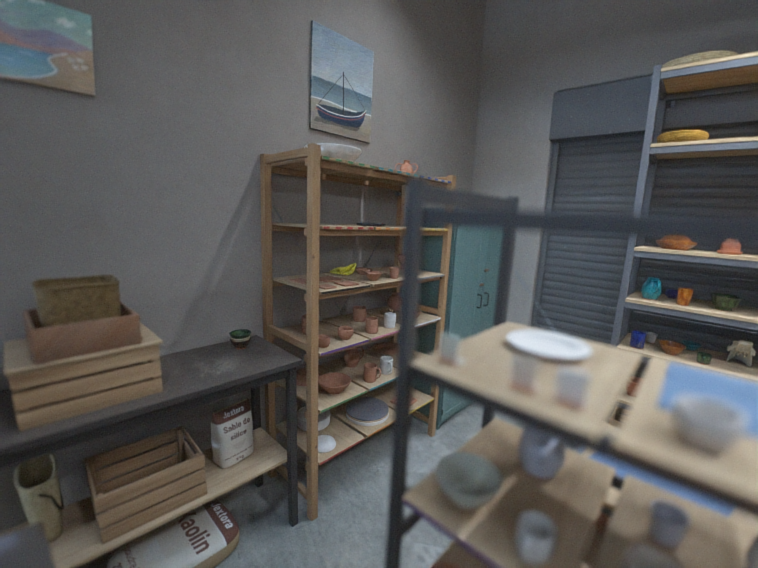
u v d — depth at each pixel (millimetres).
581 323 3012
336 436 2132
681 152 1970
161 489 1396
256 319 2022
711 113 2181
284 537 1804
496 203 944
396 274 2184
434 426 2742
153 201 1550
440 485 841
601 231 493
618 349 869
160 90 1495
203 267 1758
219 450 1694
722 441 441
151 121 1492
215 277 1811
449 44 2899
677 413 486
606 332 2886
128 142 1445
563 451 857
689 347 2258
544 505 787
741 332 2294
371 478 2269
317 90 2044
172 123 1552
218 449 1697
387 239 2729
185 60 1544
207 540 1626
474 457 854
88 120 1335
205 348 1790
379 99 2434
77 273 1391
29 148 1225
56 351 1069
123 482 1542
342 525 1899
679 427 482
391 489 821
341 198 2333
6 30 1112
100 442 1538
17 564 724
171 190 1596
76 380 1125
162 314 1652
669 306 2079
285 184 2017
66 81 1252
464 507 771
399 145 2656
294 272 2159
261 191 1901
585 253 2954
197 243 1718
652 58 2403
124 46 1375
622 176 2719
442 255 2494
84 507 1420
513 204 1017
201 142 1654
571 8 2717
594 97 2637
